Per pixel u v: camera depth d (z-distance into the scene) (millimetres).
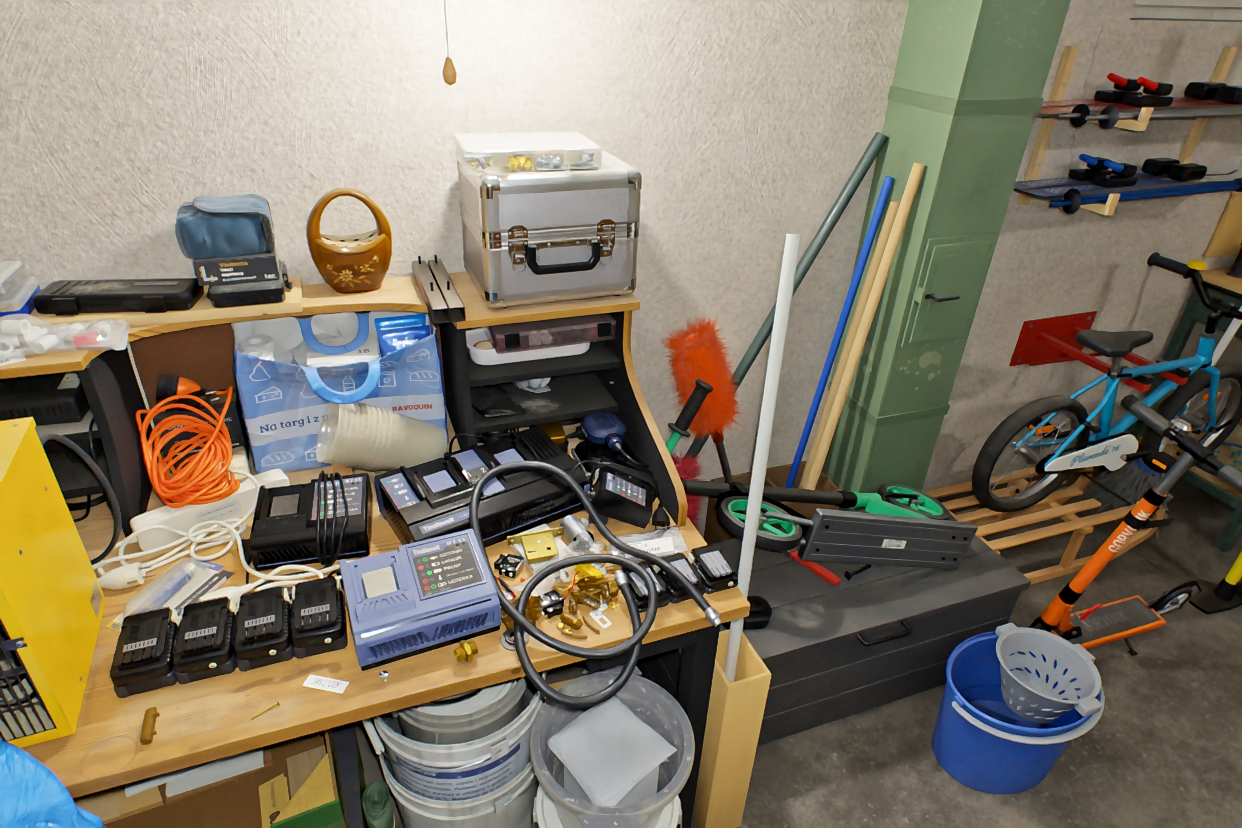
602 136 1609
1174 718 2000
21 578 917
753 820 1710
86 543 1328
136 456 1400
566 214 1390
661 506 1462
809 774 1814
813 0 1629
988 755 1721
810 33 1662
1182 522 2748
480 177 1323
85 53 1241
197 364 1520
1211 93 2057
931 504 2133
